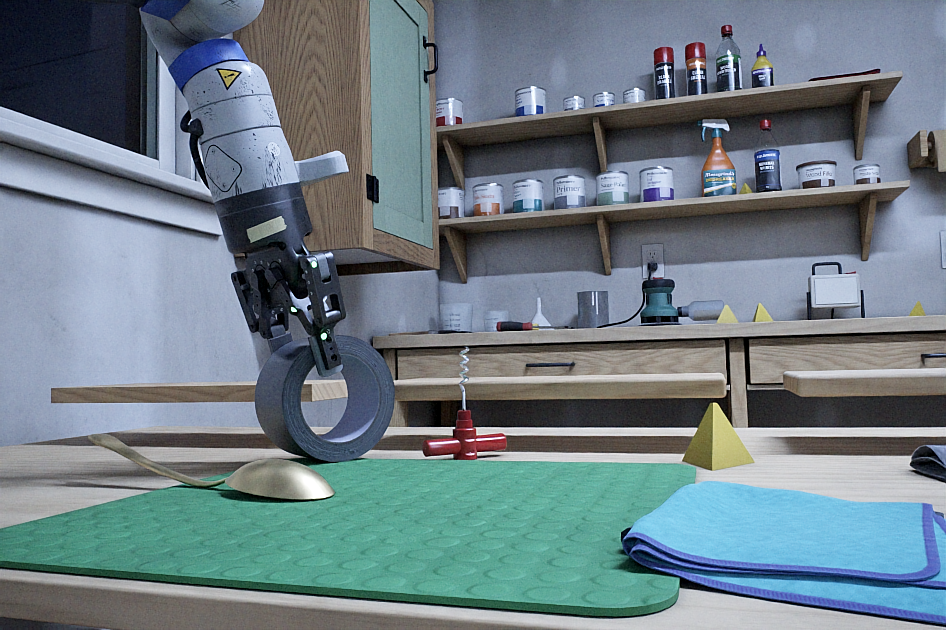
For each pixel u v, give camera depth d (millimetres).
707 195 2359
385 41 1640
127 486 575
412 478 560
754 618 257
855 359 1812
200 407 1450
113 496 532
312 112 1530
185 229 1430
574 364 2011
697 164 2507
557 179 2482
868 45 2365
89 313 1198
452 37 2794
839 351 1823
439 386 758
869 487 490
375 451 760
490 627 262
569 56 2656
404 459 667
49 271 1127
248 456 745
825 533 325
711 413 606
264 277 661
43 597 322
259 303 671
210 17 598
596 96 2478
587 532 374
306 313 635
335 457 657
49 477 632
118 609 310
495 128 2534
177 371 1391
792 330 1839
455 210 2587
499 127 2525
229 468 662
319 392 816
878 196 2242
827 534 323
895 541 308
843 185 2369
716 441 593
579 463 614
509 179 2701
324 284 618
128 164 1225
